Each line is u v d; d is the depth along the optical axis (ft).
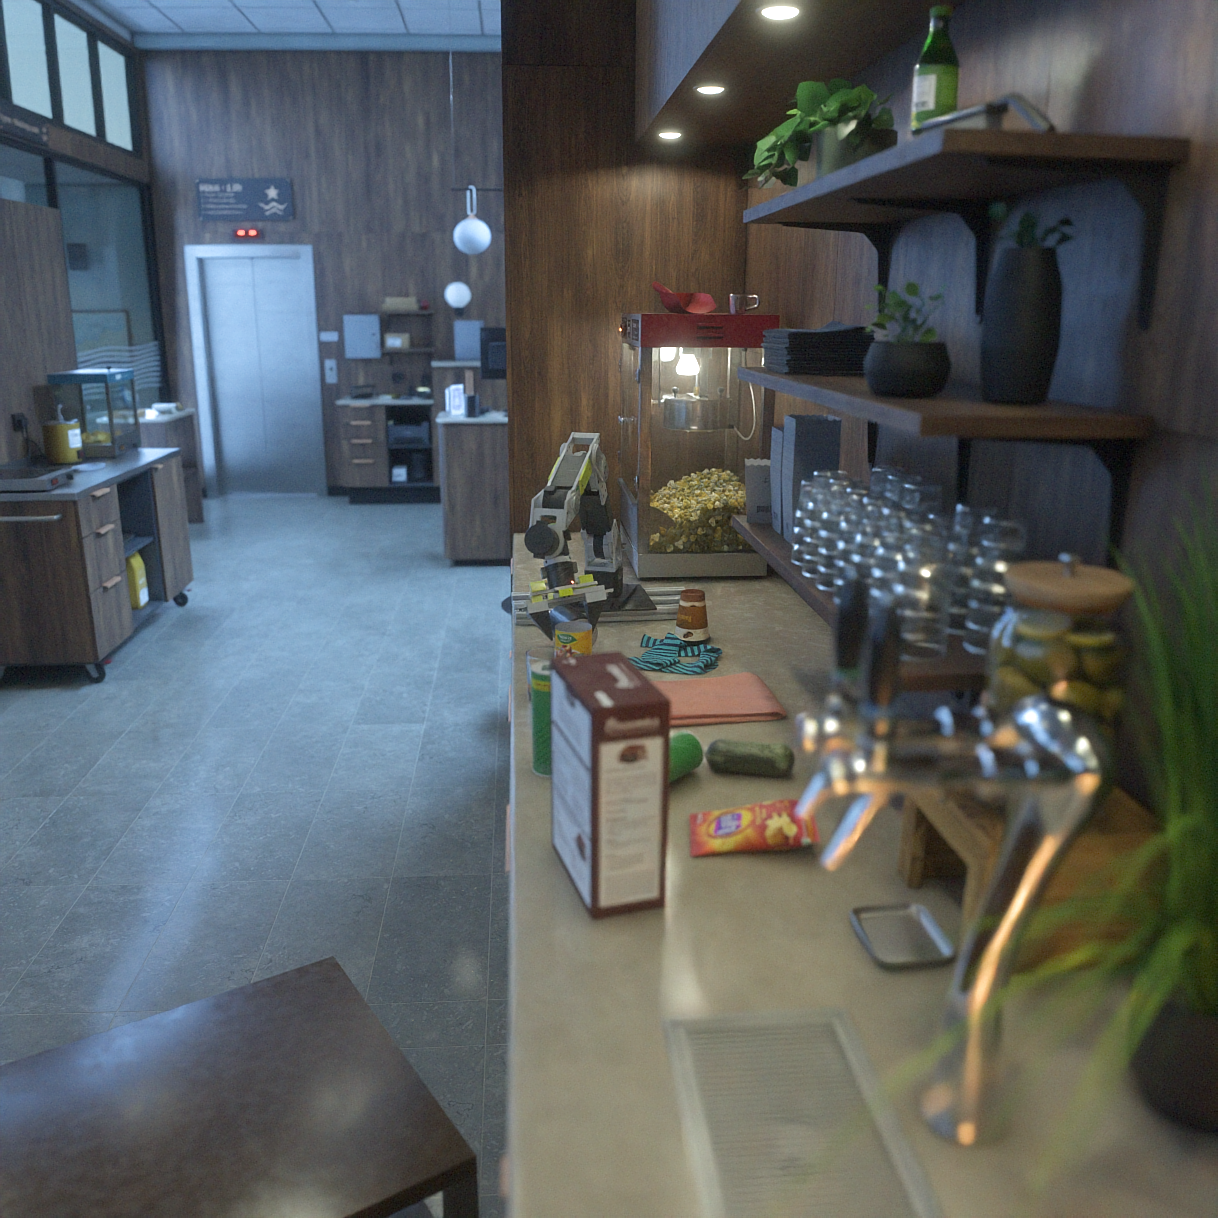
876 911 4.236
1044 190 4.648
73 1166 4.861
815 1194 2.998
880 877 4.534
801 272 8.739
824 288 8.096
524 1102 3.228
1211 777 2.889
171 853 10.610
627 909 4.251
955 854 4.503
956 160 3.784
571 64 10.196
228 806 11.637
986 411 4.003
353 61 27.646
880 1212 2.829
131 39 26.695
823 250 8.096
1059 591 3.524
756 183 10.280
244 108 27.766
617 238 10.695
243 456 30.654
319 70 27.640
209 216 28.382
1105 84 4.136
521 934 4.114
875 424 6.983
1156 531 3.898
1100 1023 3.577
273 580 21.340
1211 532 3.576
